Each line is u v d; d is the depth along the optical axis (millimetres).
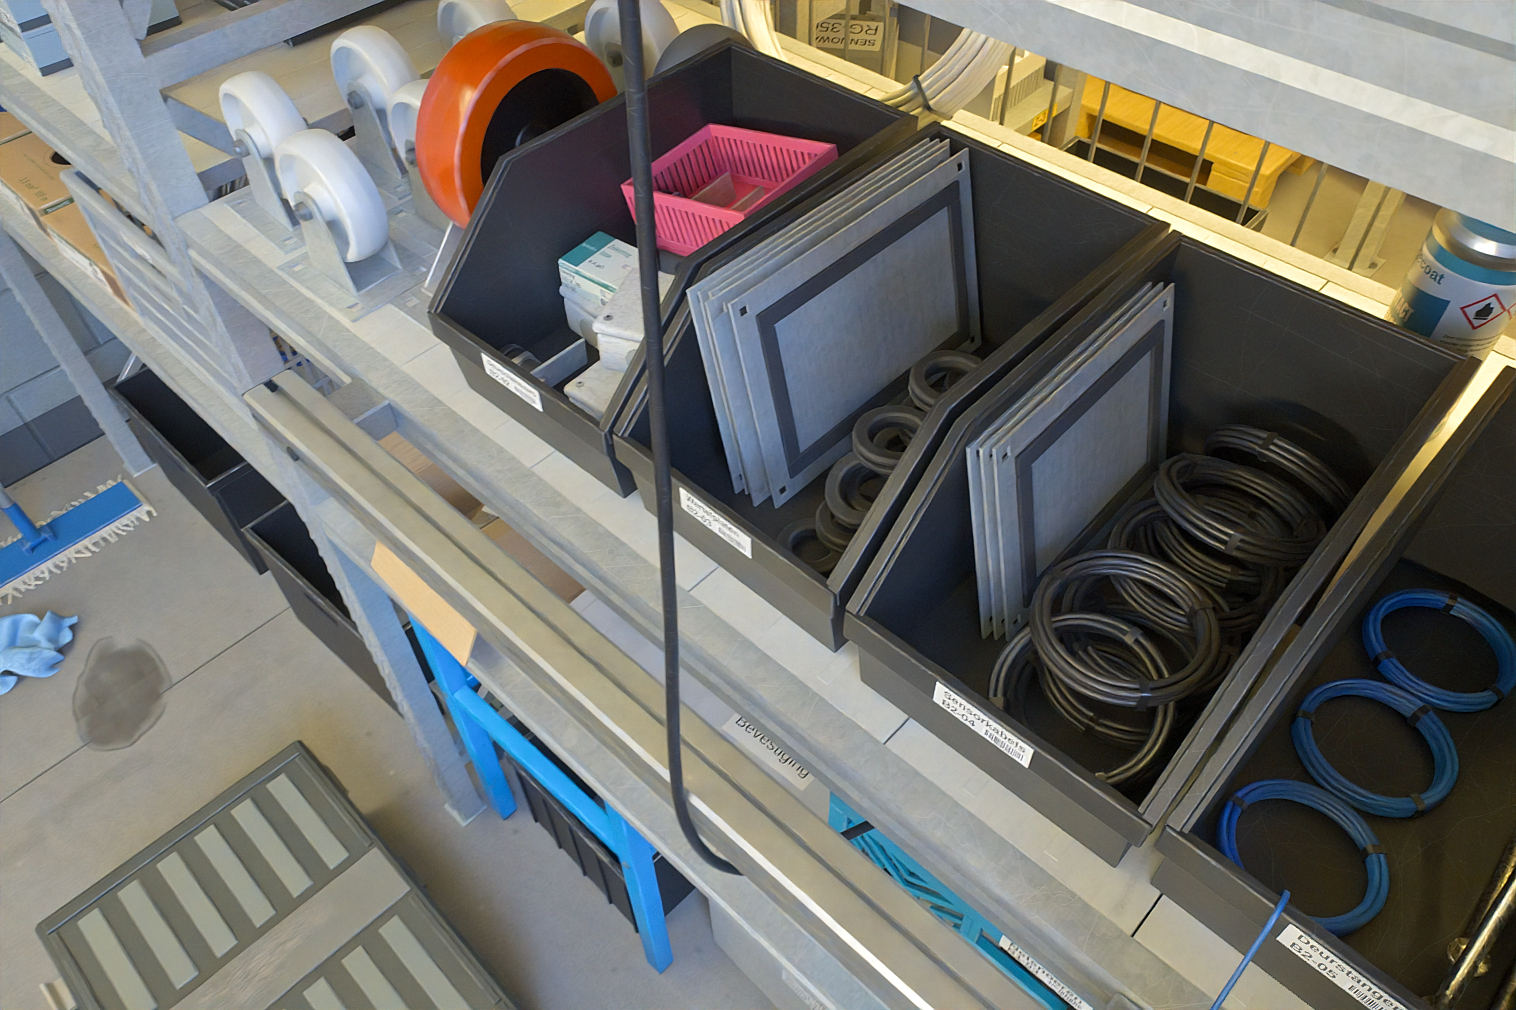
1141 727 564
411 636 1778
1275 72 232
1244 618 571
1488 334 666
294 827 1515
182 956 1397
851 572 569
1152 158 3069
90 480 2351
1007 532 586
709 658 643
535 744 1694
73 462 2388
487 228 725
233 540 2155
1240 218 955
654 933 1535
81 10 810
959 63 890
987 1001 511
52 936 1417
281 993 1365
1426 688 596
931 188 701
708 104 826
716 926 1614
